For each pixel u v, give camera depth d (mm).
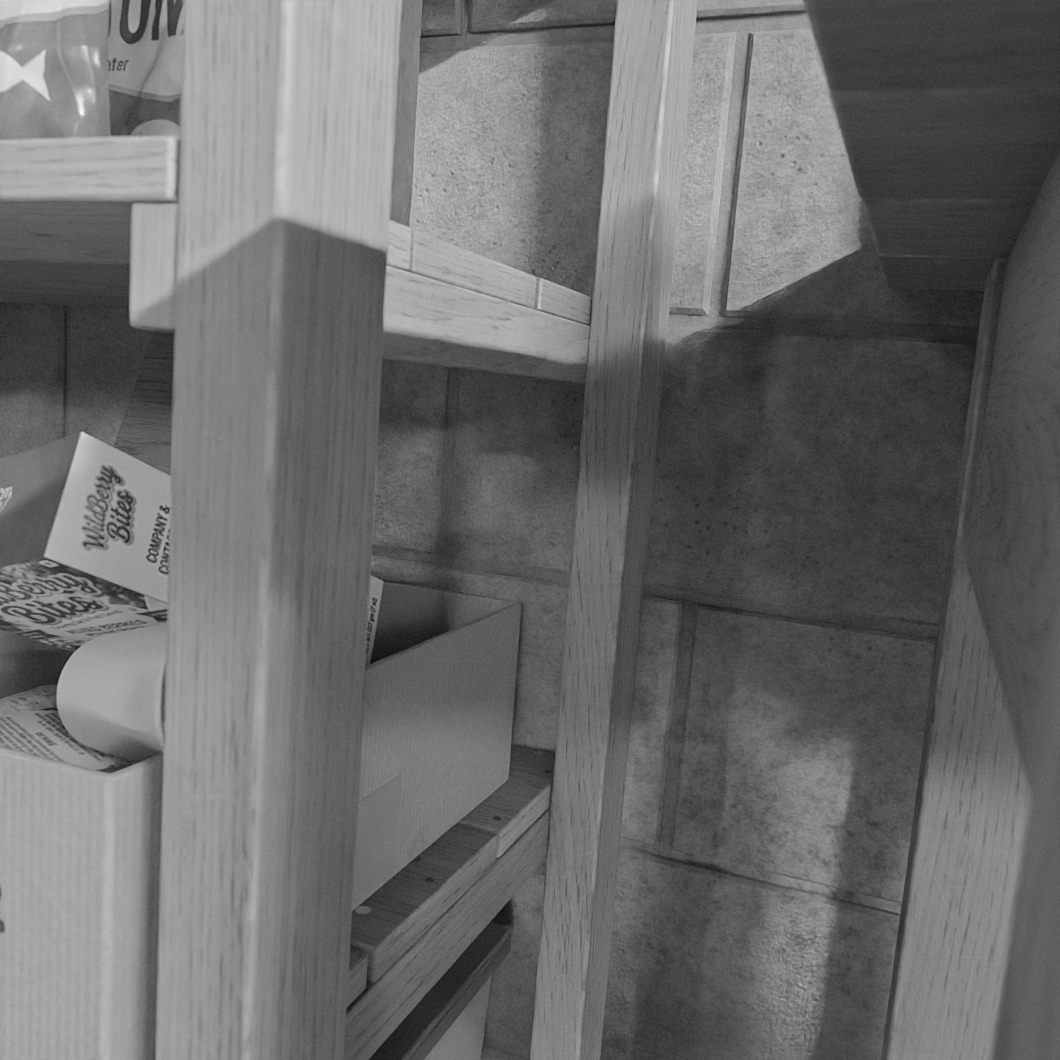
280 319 292
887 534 690
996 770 539
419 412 813
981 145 316
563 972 720
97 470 443
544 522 784
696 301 723
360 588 354
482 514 803
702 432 730
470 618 708
